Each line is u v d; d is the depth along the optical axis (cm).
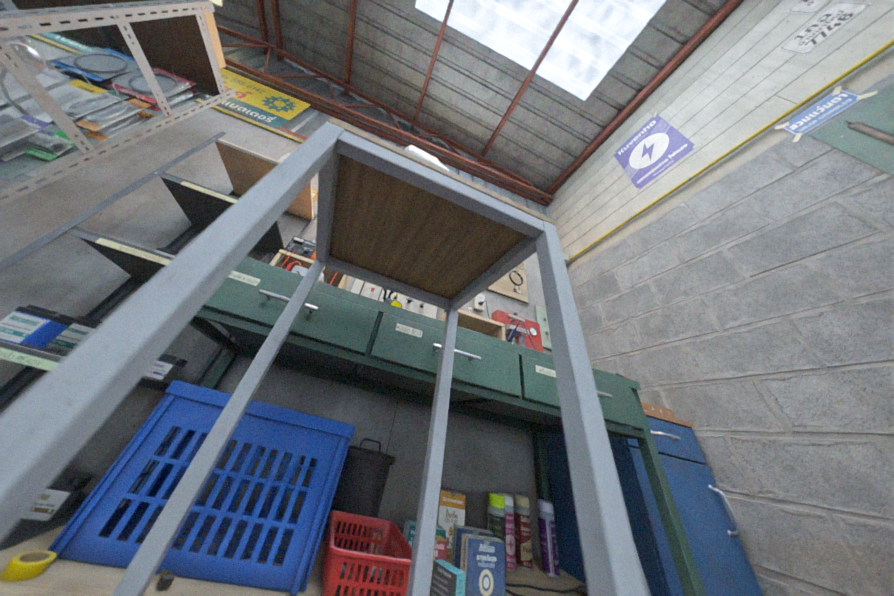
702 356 117.8
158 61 129.0
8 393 80.7
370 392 119.9
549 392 81.7
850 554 70.0
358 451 85.8
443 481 108.3
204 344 108.8
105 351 14.3
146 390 93.9
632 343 150.9
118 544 46.3
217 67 125.5
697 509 89.2
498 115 267.8
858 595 66.9
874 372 76.4
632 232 179.7
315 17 261.9
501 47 226.3
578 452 22.9
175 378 98.8
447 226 49.4
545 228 42.1
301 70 303.0
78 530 45.7
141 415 89.6
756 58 140.7
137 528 48.1
